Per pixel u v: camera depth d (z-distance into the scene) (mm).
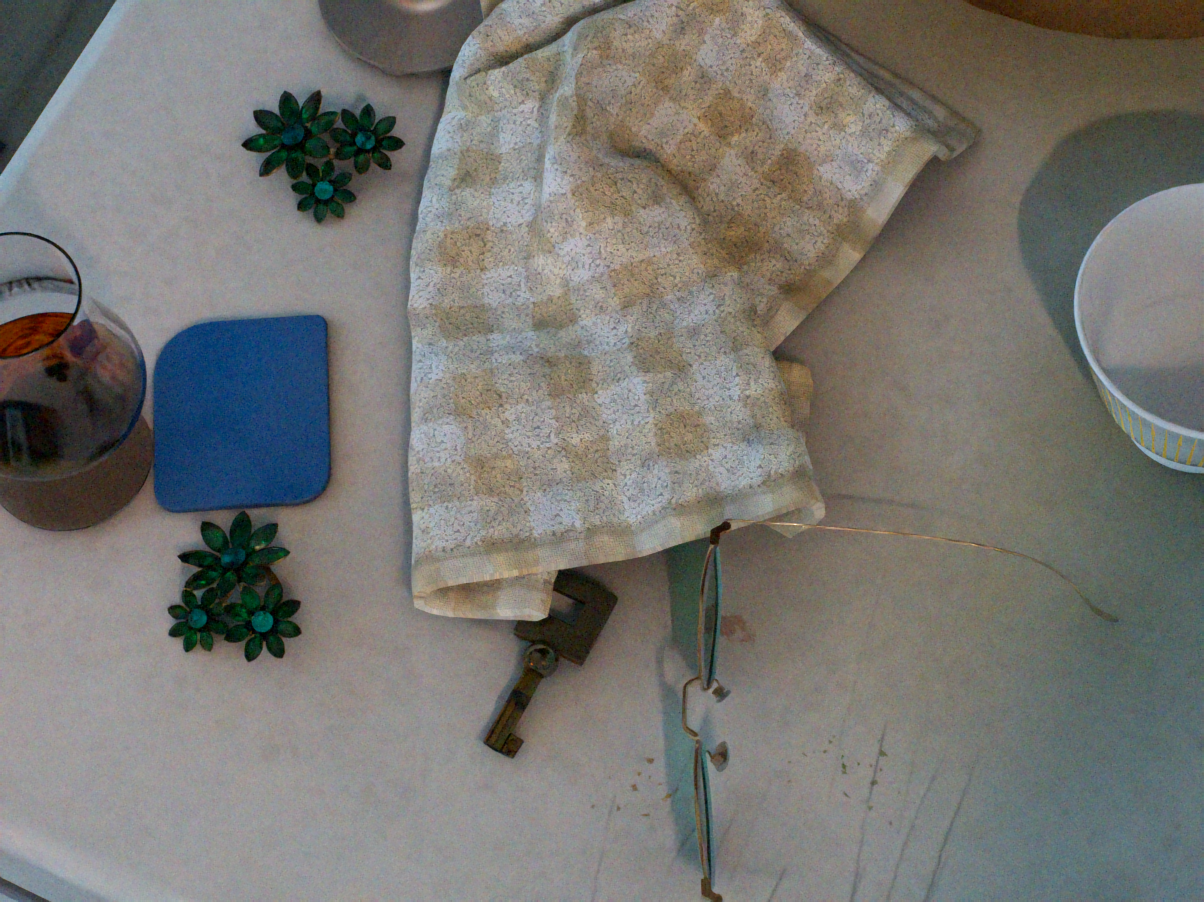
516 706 1143
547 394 1175
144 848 1134
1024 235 1225
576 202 1192
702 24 1215
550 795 1138
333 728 1151
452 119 1238
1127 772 1135
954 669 1153
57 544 1183
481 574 1148
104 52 1270
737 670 1155
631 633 1162
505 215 1218
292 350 1210
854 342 1208
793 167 1226
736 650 1159
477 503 1163
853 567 1171
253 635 1156
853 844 1127
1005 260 1221
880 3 1269
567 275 1202
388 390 1206
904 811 1132
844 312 1214
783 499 1150
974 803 1132
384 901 1124
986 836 1127
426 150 1248
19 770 1148
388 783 1142
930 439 1191
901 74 1256
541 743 1146
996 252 1222
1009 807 1131
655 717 1149
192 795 1142
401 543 1180
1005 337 1207
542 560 1151
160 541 1183
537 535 1156
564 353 1184
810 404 1192
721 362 1177
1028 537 1174
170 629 1167
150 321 1220
